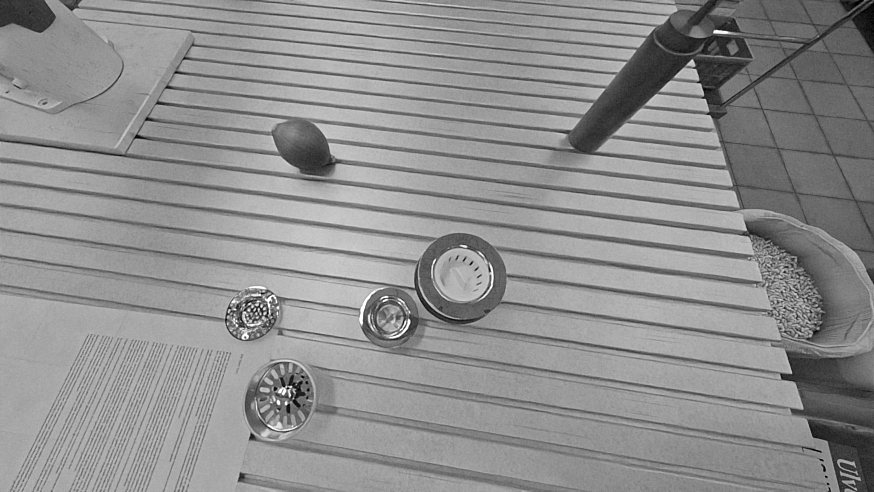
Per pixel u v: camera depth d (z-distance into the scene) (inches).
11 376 12.68
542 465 11.48
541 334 13.32
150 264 14.58
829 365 25.68
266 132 17.85
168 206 16.33
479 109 18.35
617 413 12.15
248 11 22.17
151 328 13.42
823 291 24.65
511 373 12.71
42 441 11.79
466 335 13.30
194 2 22.40
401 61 19.97
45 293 14.51
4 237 15.13
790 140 59.39
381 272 14.41
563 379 12.82
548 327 13.43
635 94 13.00
